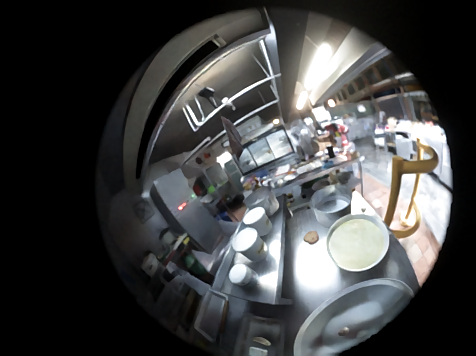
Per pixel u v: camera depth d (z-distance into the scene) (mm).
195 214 1654
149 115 256
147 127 309
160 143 1110
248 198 528
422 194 451
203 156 3161
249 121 3153
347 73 625
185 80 252
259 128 2682
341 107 3924
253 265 261
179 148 1919
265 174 2384
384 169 1518
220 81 832
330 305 115
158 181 1074
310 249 384
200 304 238
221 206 4513
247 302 241
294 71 649
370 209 367
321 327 78
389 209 416
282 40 210
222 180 4278
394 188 347
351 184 1218
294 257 384
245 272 192
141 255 536
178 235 1348
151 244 872
